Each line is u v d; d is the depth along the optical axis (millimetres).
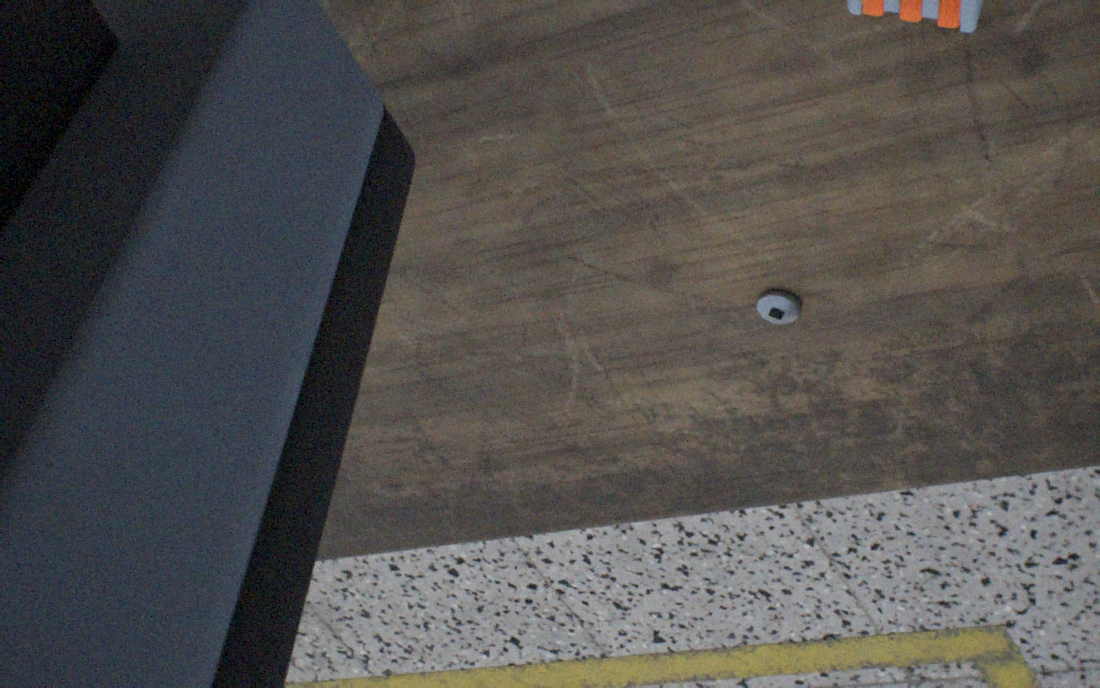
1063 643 1901
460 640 2189
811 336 381
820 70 335
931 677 1998
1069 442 383
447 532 461
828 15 327
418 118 369
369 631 2227
